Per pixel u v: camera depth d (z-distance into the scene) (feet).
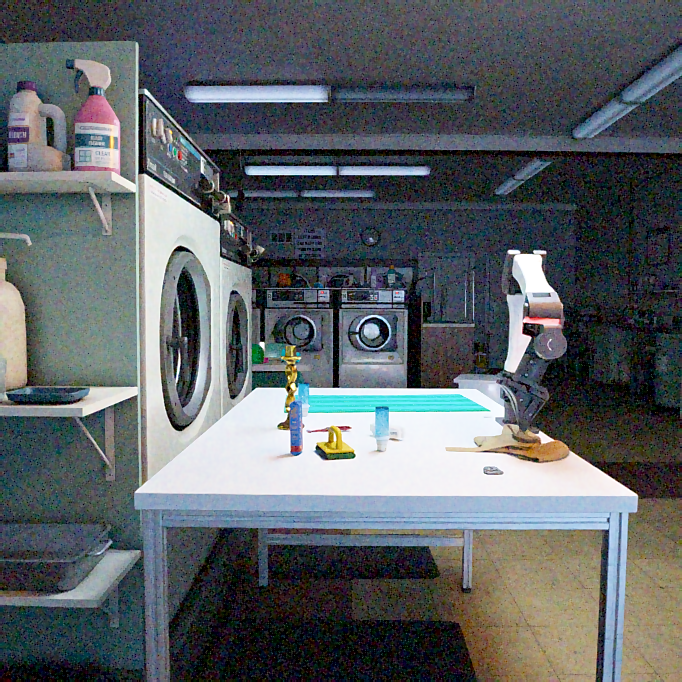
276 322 20.822
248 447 4.735
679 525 10.719
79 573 4.503
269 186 33.594
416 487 3.696
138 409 5.164
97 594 4.374
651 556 9.375
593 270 35.721
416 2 13.121
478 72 17.071
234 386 9.357
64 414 4.069
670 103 19.352
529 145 23.406
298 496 3.553
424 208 38.330
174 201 6.080
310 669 6.400
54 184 4.706
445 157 26.899
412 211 38.442
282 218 38.519
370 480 3.845
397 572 8.811
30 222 5.087
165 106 20.087
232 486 3.698
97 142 4.720
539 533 10.393
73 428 5.169
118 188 4.882
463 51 15.662
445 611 7.698
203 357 7.526
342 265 38.500
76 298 5.115
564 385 30.538
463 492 3.596
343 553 9.486
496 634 7.138
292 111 20.643
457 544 8.175
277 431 5.355
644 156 24.274
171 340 5.850
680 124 21.551
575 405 24.185
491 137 23.386
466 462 4.299
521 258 5.104
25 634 5.260
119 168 4.847
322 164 28.369
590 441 17.633
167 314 5.850
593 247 35.718
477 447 4.724
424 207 38.363
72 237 5.091
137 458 5.177
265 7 13.373
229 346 8.919
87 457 5.180
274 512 3.593
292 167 28.023
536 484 3.758
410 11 13.533
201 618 6.512
